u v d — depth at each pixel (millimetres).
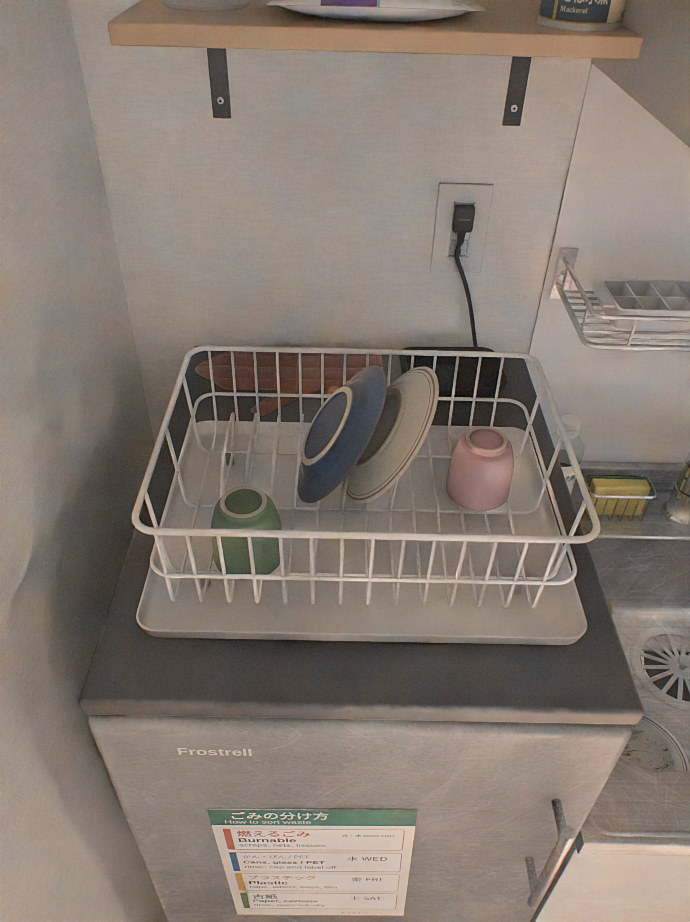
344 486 721
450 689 614
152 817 728
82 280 850
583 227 944
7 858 686
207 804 709
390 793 691
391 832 744
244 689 610
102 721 615
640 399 1123
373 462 697
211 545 730
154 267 991
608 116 856
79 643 866
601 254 968
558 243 959
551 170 903
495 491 729
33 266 715
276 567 677
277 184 916
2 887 677
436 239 955
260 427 871
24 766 719
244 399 934
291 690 610
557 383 1104
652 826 803
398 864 798
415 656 639
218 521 639
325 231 956
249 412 912
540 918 968
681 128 594
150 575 683
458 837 755
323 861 794
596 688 618
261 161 898
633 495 1150
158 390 1125
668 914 955
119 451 1006
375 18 633
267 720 617
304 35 626
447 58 822
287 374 972
